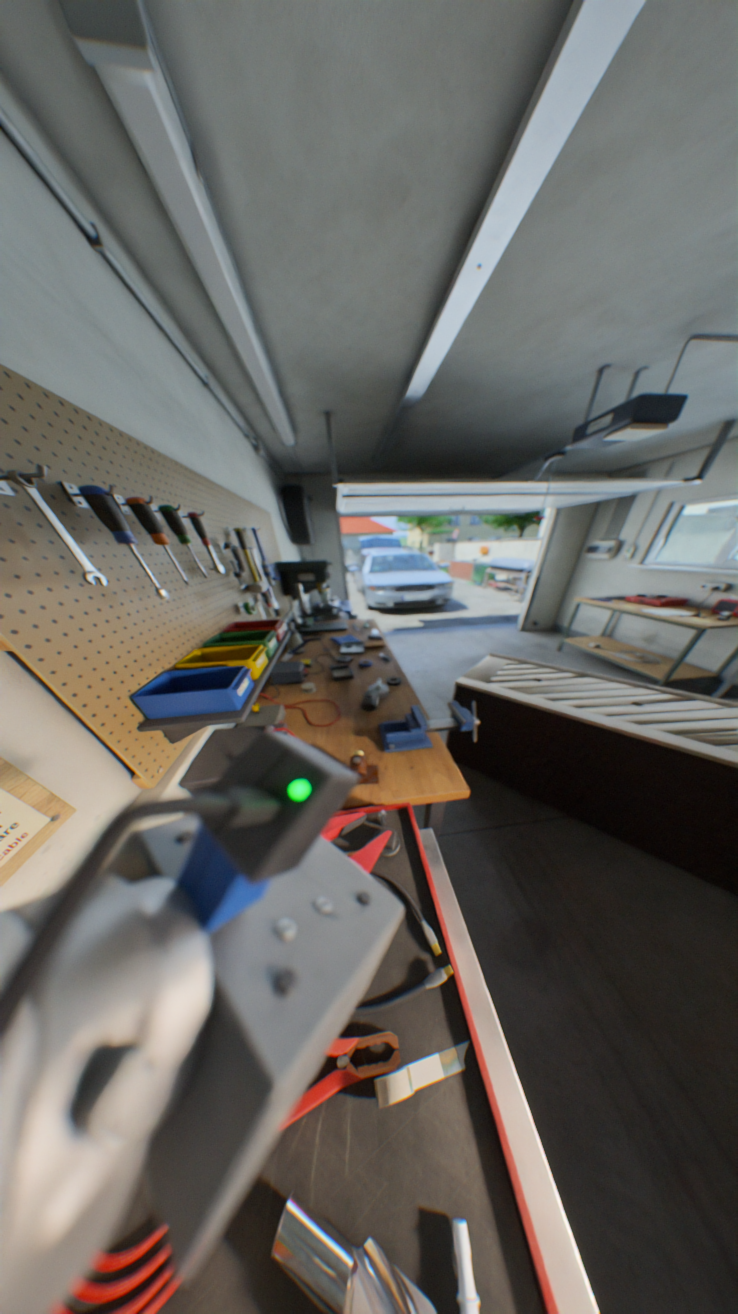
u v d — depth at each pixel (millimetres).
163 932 75
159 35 384
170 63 406
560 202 588
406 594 4866
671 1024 737
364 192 561
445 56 408
